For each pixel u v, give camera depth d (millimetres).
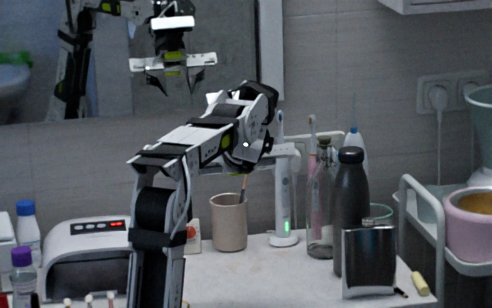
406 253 2511
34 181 2292
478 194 2198
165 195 1611
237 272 2200
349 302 2064
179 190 1607
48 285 2154
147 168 1645
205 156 1673
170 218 1602
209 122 1751
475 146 2472
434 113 2429
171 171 1589
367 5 2330
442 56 2396
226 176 2373
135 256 1639
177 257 1633
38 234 2232
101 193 2328
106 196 2332
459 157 2471
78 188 2316
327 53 2342
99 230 2157
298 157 2352
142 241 1612
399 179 2456
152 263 1664
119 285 2156
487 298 2525
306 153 2385
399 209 2325
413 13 2177
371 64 2368
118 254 2274
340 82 2366
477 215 2079
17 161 2274
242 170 1919
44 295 2094
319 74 2351
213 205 2268
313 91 2359
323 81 2357
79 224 2188
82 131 2283
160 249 1606
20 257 2010
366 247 2054
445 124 2442
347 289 2070
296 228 2409
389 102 2401
